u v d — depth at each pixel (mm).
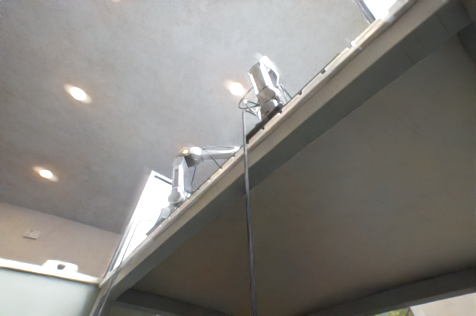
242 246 775
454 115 461
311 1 1733
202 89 2136
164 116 2318
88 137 2484
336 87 383
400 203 627
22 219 3099
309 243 760
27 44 1931
